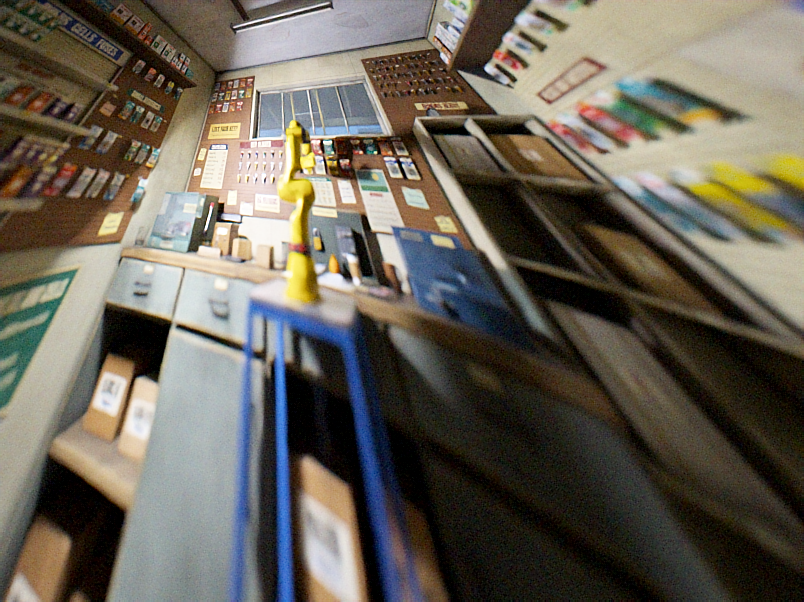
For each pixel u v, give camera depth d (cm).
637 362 92.5
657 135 93.5
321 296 91.1
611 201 116.1
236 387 100.1
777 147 75.6
